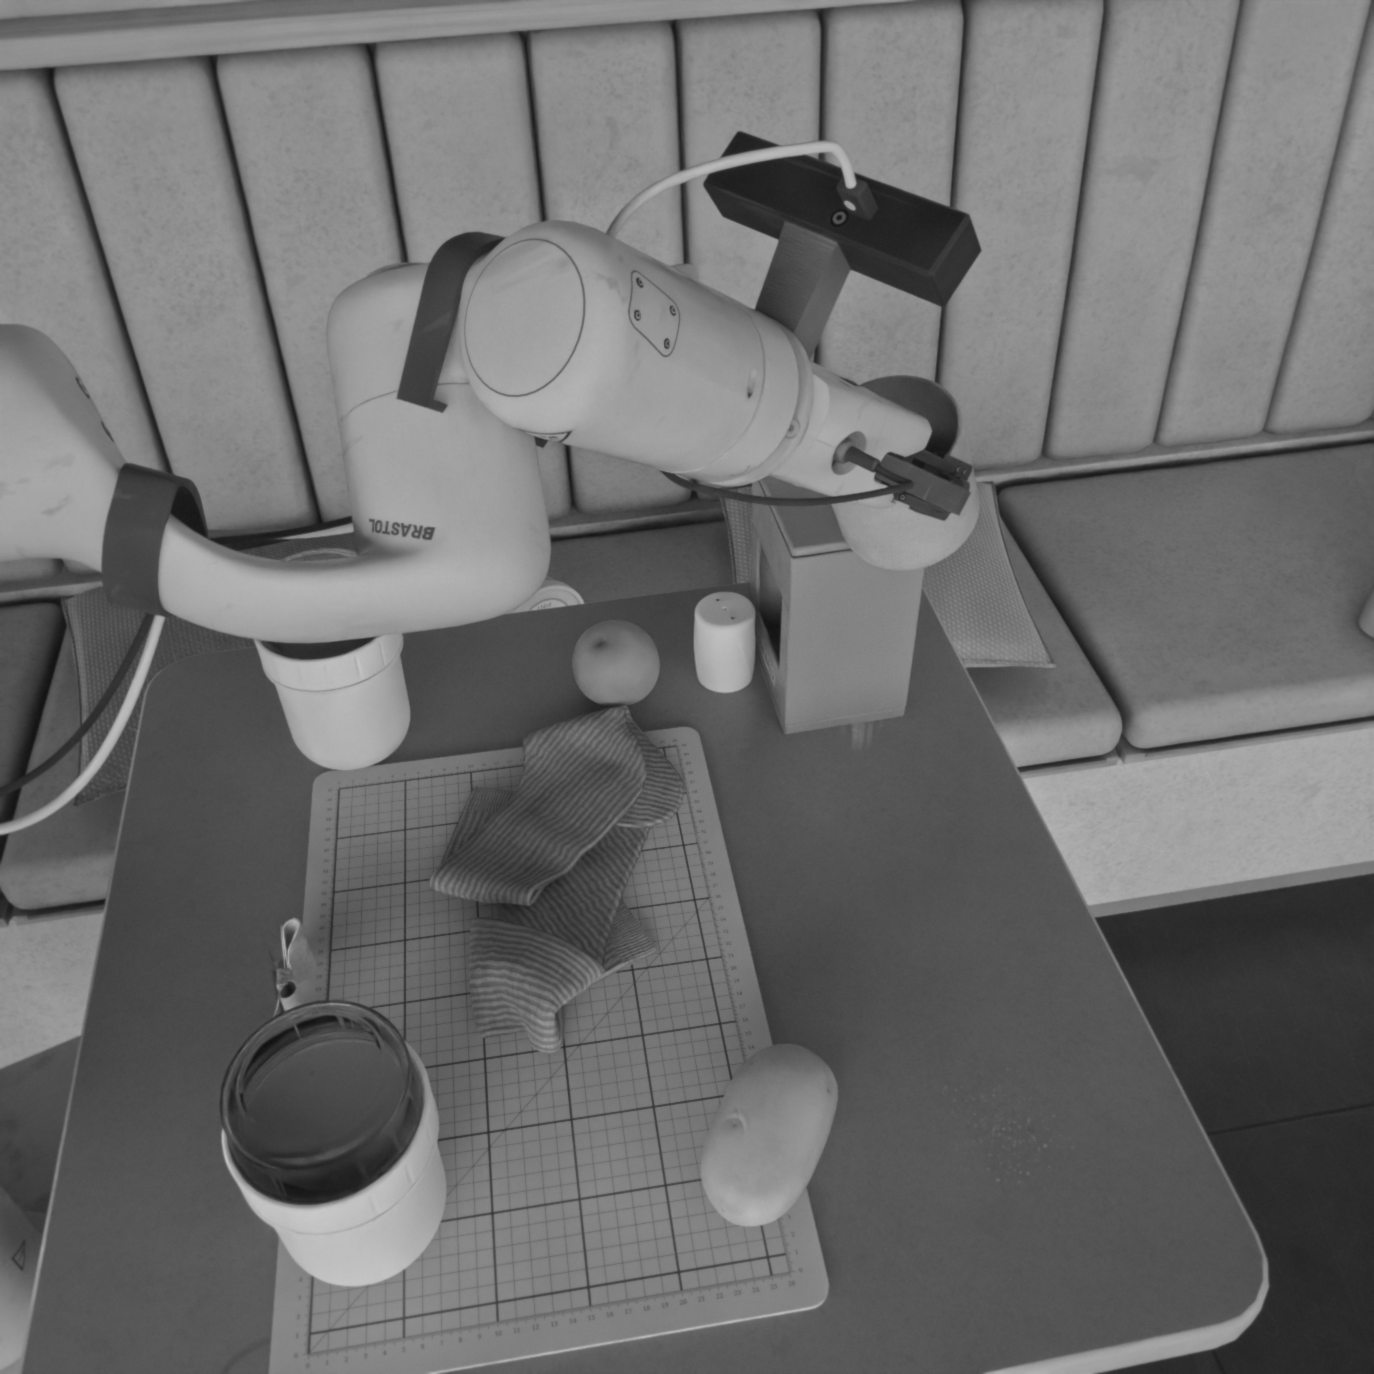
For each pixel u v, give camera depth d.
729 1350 0.679
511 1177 0.748
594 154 1.440
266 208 1.416
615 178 1.459
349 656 0.907
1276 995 1.693
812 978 0.848
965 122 1.497
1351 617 1.550
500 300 0.445
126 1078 0.805
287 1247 0.679
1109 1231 0.721
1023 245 1.584
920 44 1.431
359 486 0.481
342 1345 0.682
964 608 1.445
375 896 0.902
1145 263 1.624
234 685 1.072
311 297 1.478
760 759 0.996
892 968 0.852
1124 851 1.627
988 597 1.459
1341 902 1.801
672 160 1.462
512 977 0.809
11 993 1.446
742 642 1.018
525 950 0.820
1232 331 1.704
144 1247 0.727
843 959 0.858
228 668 1.088
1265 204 1.605
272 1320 0.696
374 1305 0.697
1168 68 1.491
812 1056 0.752
